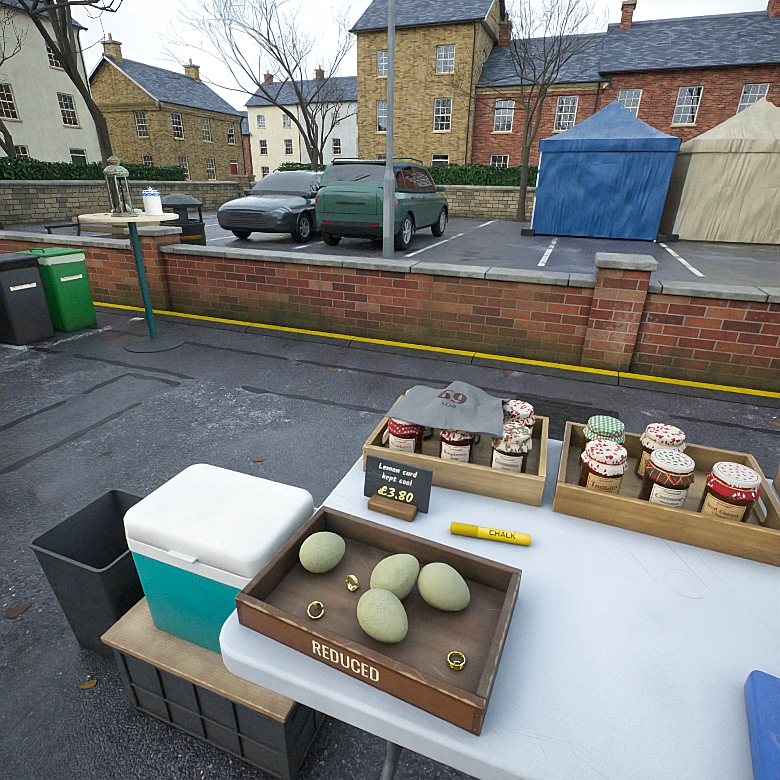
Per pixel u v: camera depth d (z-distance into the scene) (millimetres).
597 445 884
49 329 4095
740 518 802
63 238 5067
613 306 3317
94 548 1452
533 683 581
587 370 3462
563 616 671
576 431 1075
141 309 4849
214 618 1054
